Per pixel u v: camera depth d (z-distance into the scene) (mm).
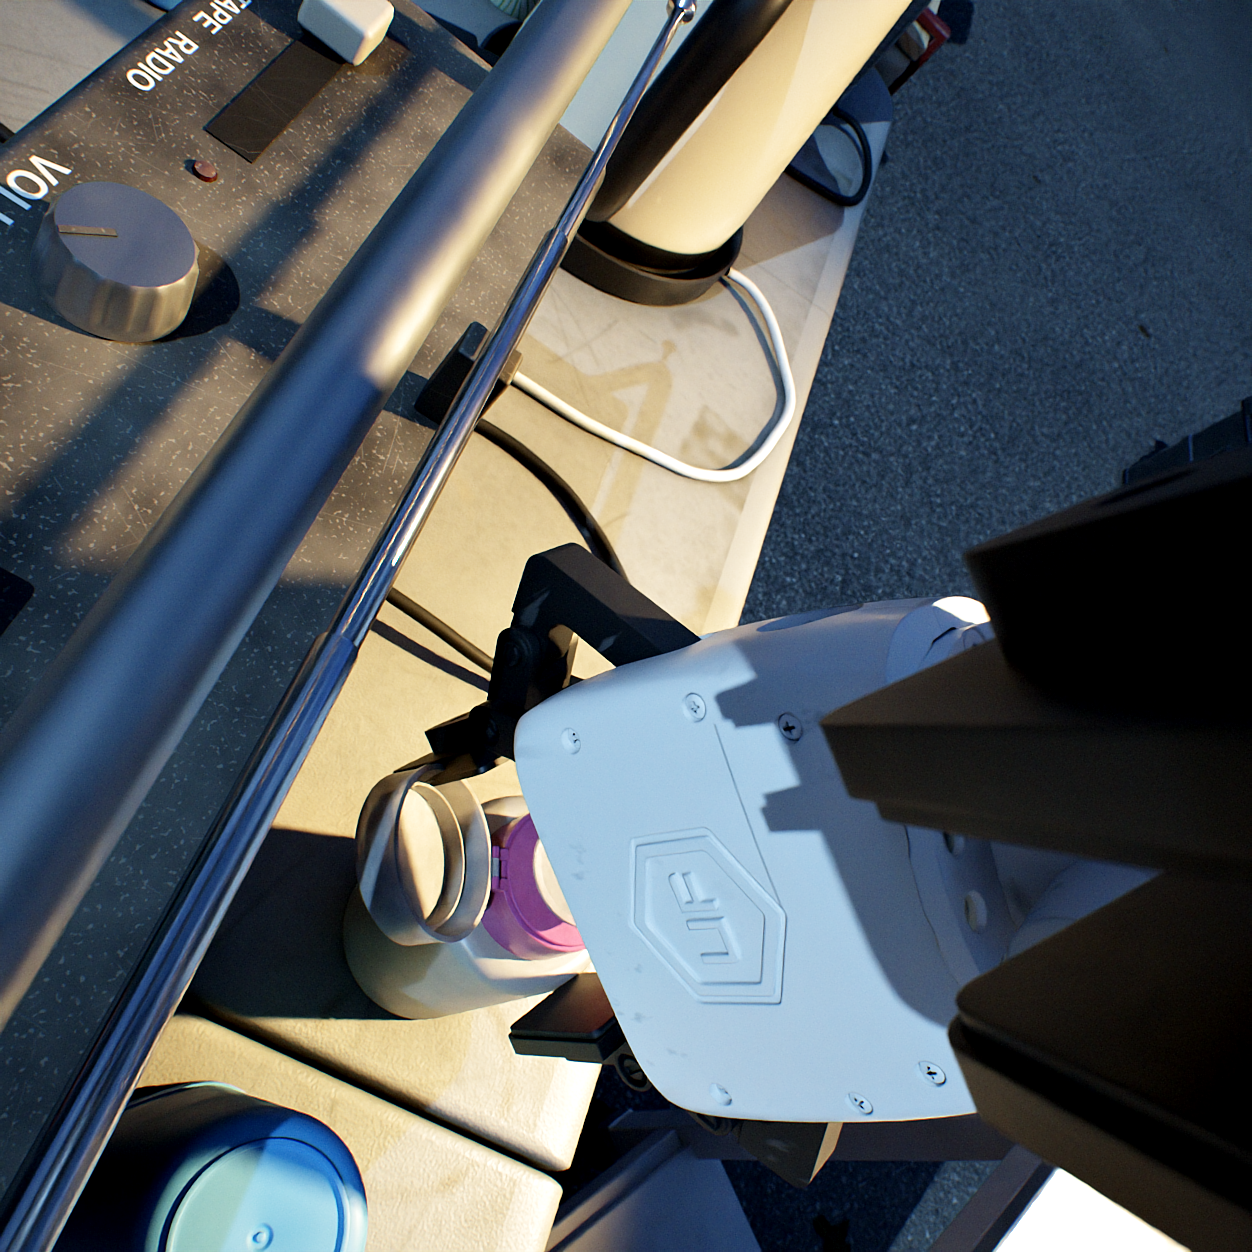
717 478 548
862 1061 189
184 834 153
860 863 174
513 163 136
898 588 1900
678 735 193
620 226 535
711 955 203
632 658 224
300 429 100
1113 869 134
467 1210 336
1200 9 5746
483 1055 359
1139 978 59
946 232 2632
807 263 699
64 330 172
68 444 165
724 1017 207
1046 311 2809
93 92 194
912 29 942
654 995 219
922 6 707
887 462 2046
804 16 450
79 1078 111
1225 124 4984
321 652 145
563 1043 268
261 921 334
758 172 525
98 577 160
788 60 466
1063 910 127
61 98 191
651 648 219
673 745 194
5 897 71
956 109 3005
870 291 2278
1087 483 2539
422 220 121
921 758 54
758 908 191
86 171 186
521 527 462
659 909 210
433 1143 338
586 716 208
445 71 256
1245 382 3588
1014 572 54
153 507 169
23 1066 131
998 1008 62
